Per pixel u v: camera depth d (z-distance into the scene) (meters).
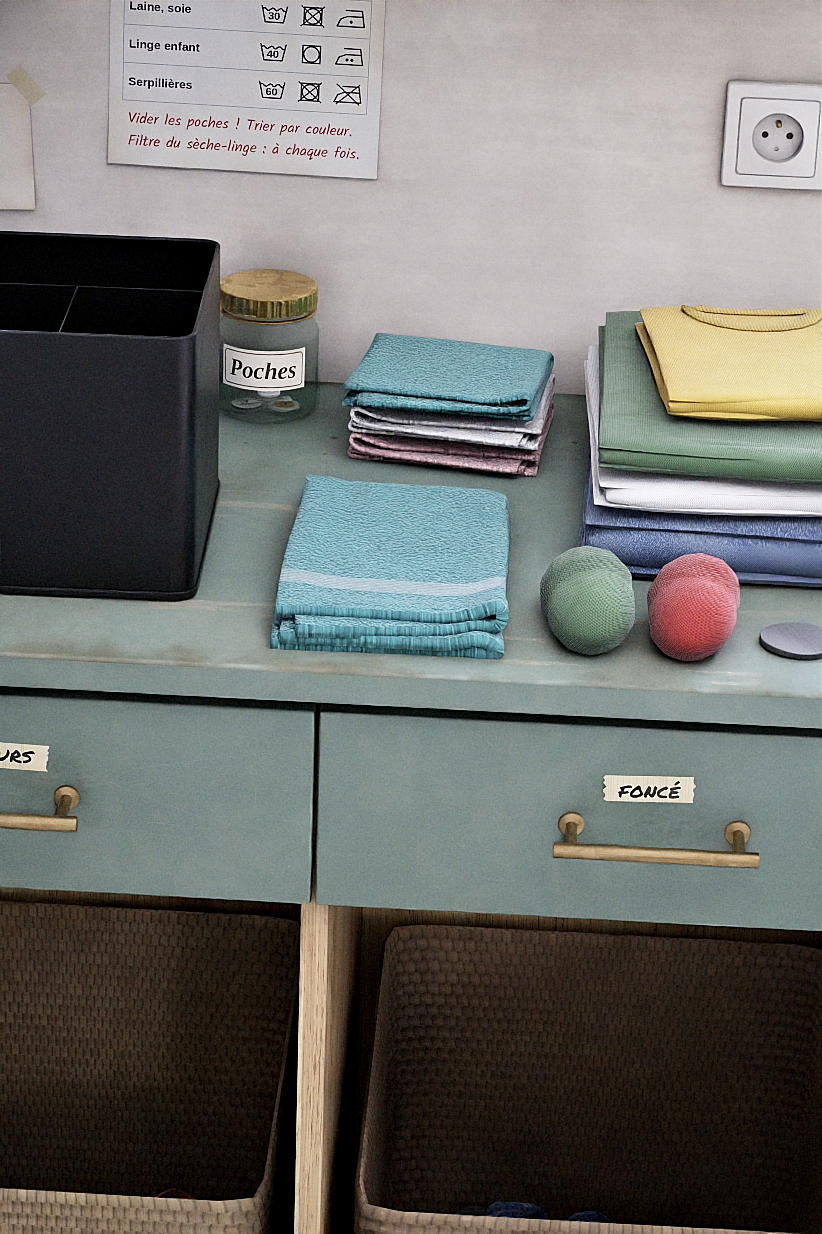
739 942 2.606
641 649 2.042
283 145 2.402
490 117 2.388
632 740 2.022
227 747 2.038
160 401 2.025
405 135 2.397
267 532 2.198
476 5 2.352
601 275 2.436
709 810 2.041
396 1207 2.718
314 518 2.161
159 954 2.634
